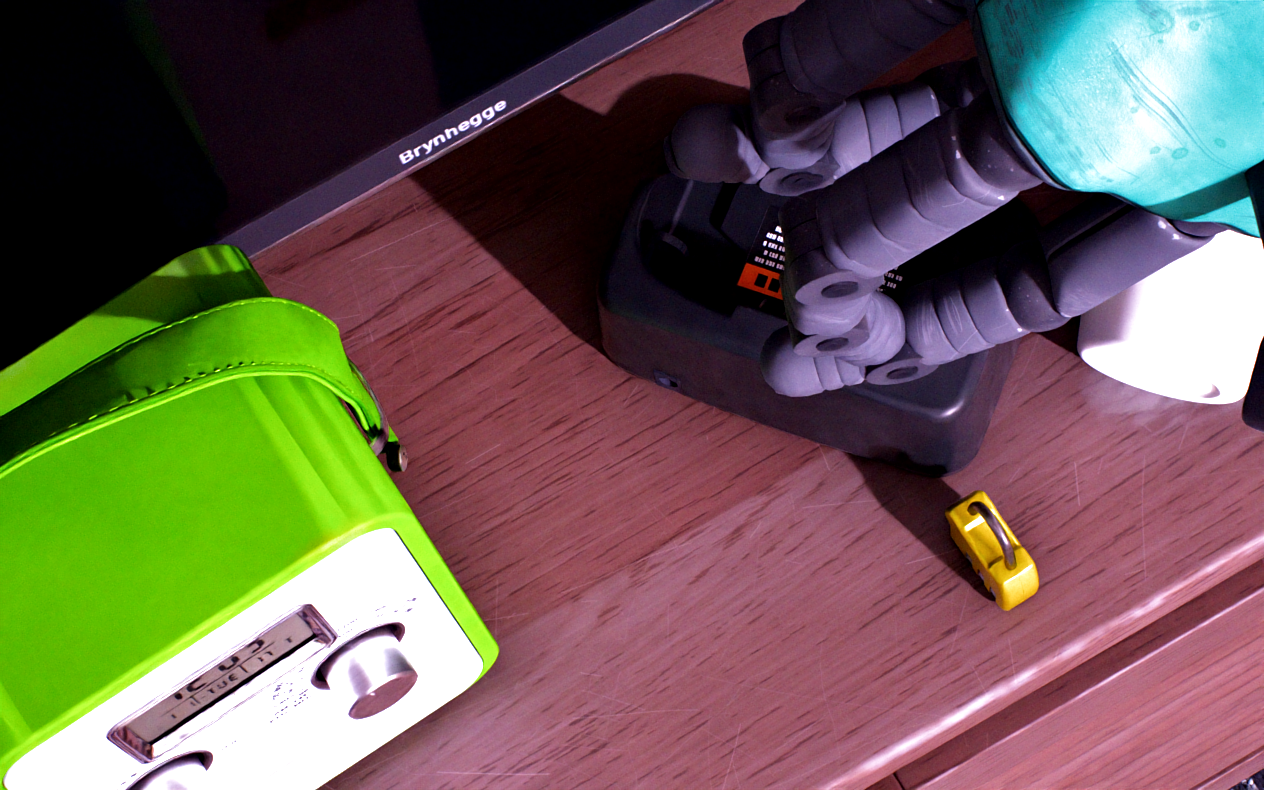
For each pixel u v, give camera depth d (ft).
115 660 2.109
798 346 1.743
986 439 2.671
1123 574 2.607
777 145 1.728
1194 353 2.496
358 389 2.224
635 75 2.856
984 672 2.591
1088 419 2.664
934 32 1.590
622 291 2.592
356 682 2.300
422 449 2.742
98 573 2.135
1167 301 2.500
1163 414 2.657
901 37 1.594
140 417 2.177
